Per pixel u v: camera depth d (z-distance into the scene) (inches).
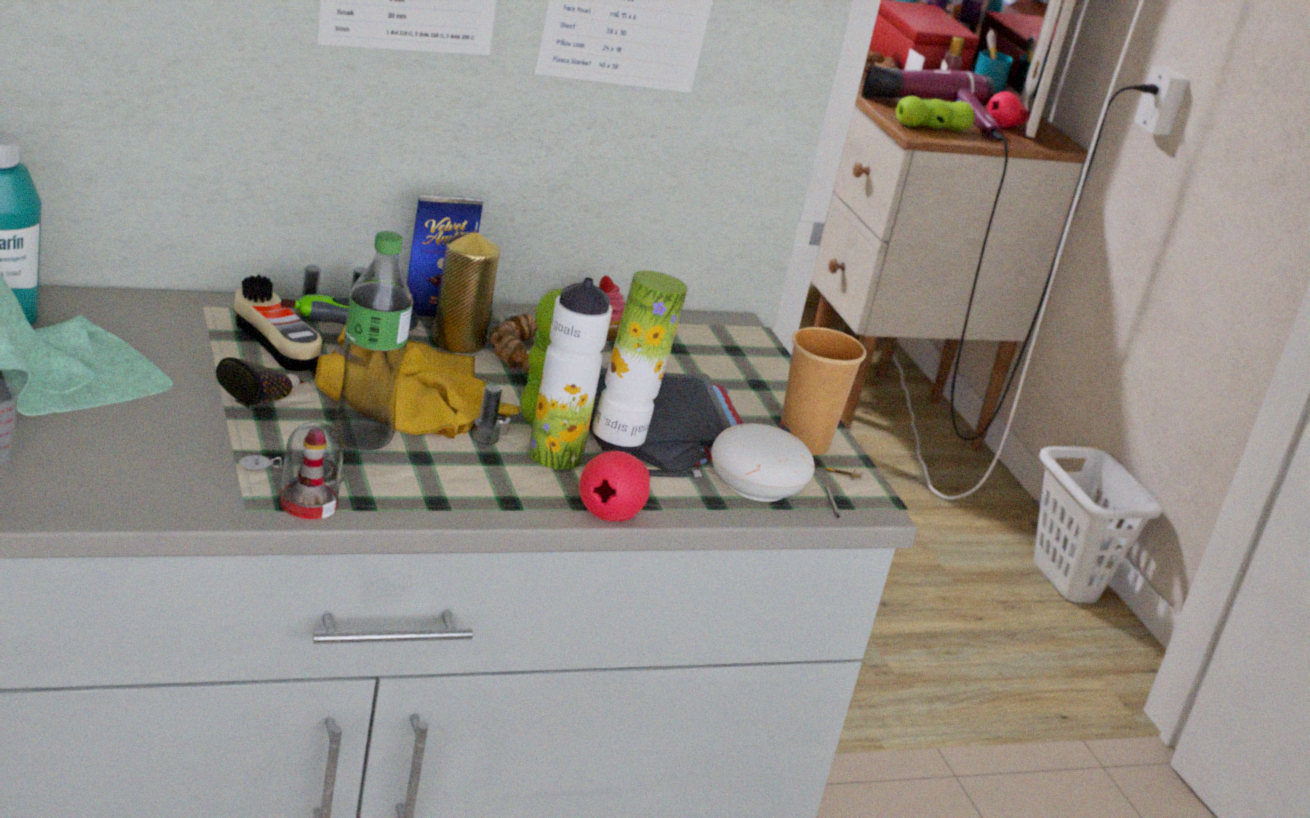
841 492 83.62
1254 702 121.38
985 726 129.73
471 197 88.78
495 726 81.18
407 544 74.27
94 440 75.50
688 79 91.92
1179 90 142.83
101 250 87.14
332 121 87.40
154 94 84.17
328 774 77.50
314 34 85.03
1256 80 135.00
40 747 74.43
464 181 91.04
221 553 71.82
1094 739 130.86
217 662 74.97
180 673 74.69
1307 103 129.76
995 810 121.46
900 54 163.96
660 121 92.65
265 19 83.99
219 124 85.80
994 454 168.01
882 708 129.28
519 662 79.77
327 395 82.52
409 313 76.73
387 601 76.02
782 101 94.18
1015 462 164.70
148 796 77.32
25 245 80.48
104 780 76.22
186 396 80.11
